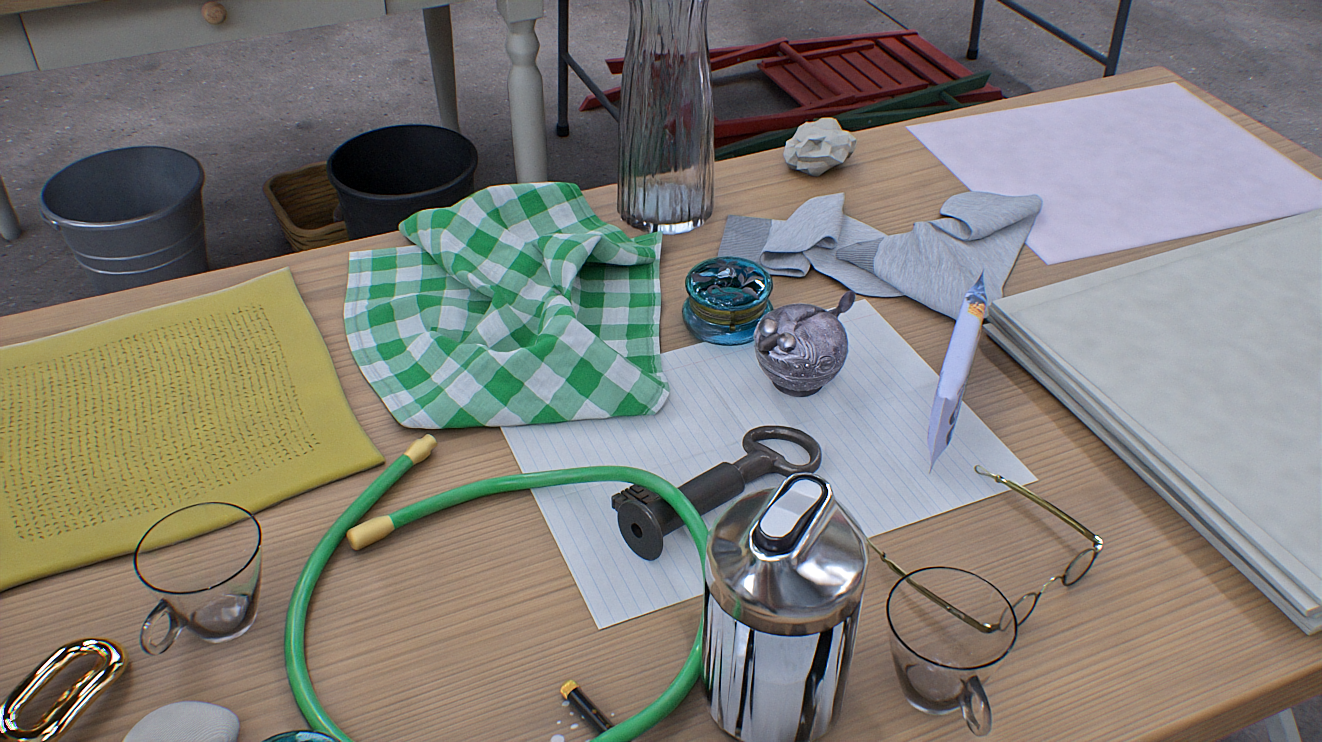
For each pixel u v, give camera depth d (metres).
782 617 0.524
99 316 0.876
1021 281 0.915
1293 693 0.648
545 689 0.625
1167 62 3.240
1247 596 0.675
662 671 0.634
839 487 0.741
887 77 3.068
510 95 2.106
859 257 0.911
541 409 0.777
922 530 0.714
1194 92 1.164
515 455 0.762
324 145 2.868
